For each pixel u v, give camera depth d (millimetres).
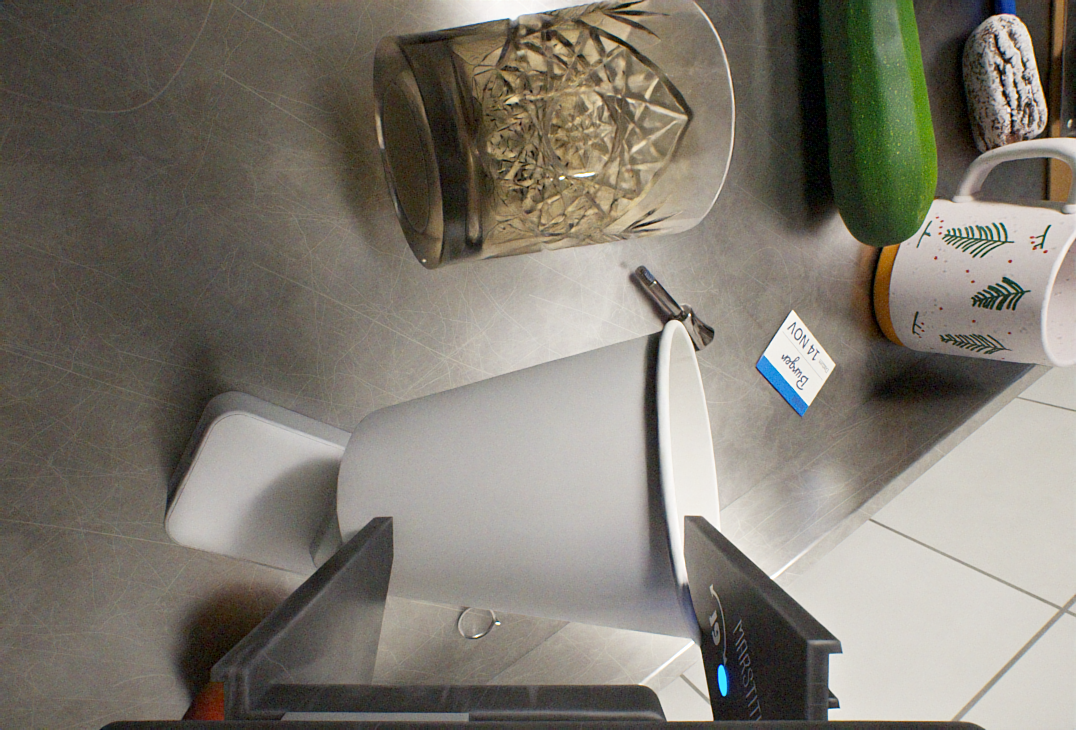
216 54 214
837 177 341
